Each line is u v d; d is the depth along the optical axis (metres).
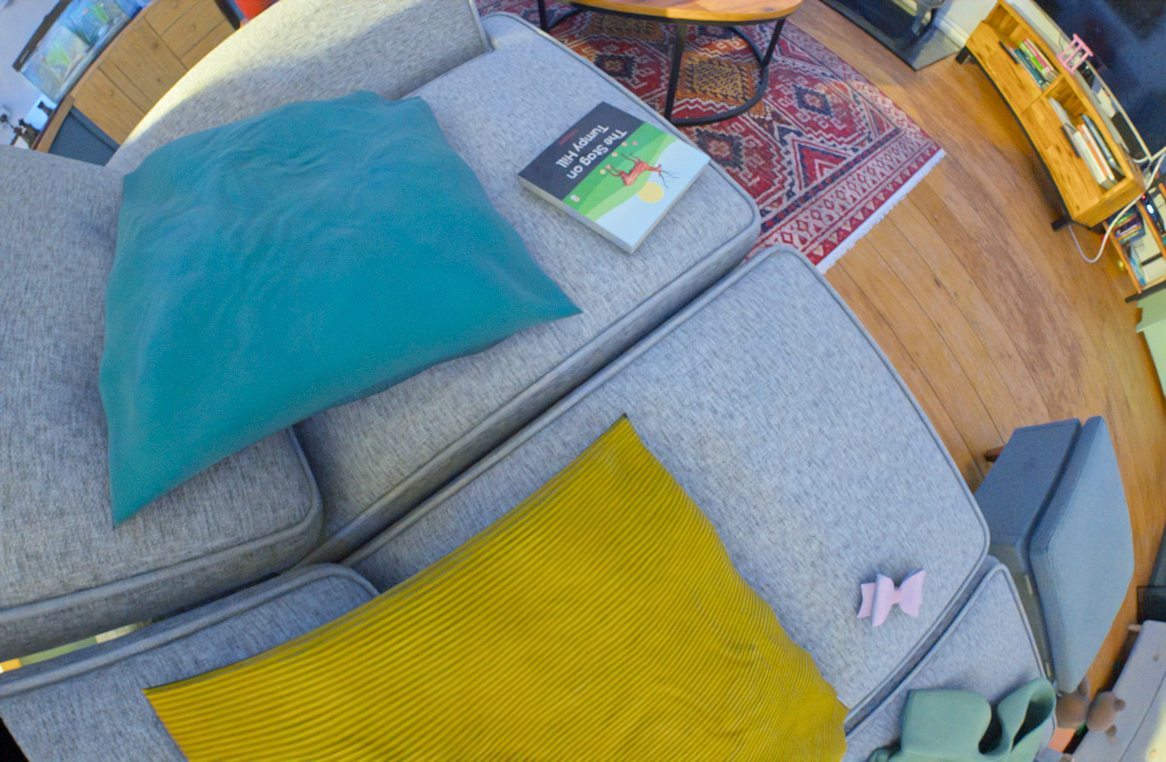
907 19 1.288
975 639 0.284
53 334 0.108
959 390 0.803
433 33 0.459
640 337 0.469
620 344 0.433
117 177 0.209
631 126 0.431
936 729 0.223
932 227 0.929
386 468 0.360
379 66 0.449
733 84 1.044
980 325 0.850
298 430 0.363
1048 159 0.889
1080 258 0.938
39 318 0.097
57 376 0.106
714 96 1.025
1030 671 0.254
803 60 1.101
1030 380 0.804
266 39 0.317
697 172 0.413
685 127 0.987
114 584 0.101
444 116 0.464
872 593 0.309
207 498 0.195
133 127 0.911
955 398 0.798
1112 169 0.601
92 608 0.079
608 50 1.085
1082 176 0.732
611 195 0.404
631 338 0.442
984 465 0.749
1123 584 0.273
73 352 0.126
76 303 0.136
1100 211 0.725
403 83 0.497
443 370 0.375
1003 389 0.800
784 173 0.950
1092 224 0.820
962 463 0.754
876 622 0.288
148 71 0.787
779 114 1.013
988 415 0.783
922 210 0.944
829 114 1.024
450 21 0.459
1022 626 0.289
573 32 1.118
